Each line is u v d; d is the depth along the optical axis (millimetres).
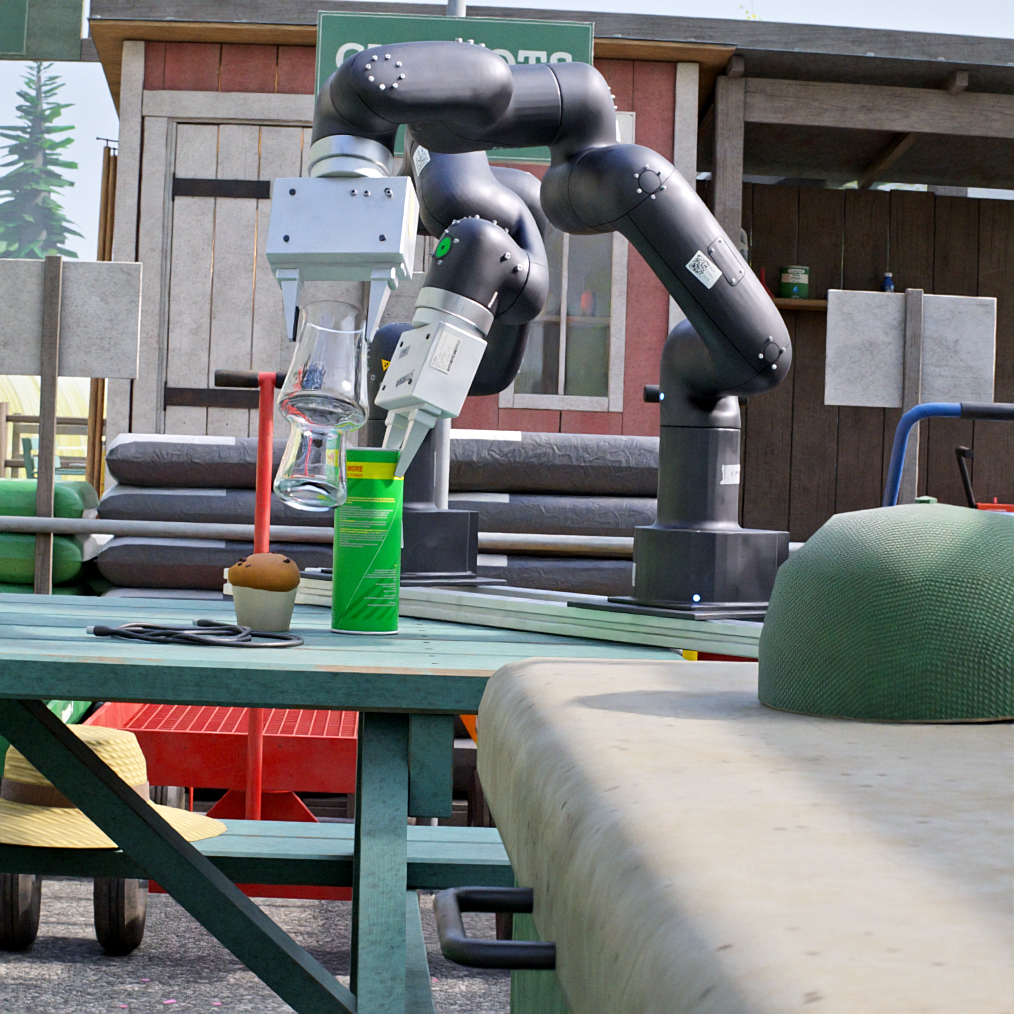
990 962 628
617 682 1395
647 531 2320
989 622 1221
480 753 1513
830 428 8911
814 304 8635
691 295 2199
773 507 8904
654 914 741
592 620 2360
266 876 2810
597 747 1097
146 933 4421
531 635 2387
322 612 2604
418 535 2657
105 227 7562
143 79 7364
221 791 5415
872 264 8907
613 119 2272
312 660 2023
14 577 5370
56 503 5364
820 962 626
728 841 825
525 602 2434
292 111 7381
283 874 2811
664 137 7474
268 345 7408
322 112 2164
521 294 2373
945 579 1221
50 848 2794
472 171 2431
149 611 2515
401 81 2122
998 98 7568
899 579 1223
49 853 2793
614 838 877
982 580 1224
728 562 2301
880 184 13799
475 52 2164
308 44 7394
